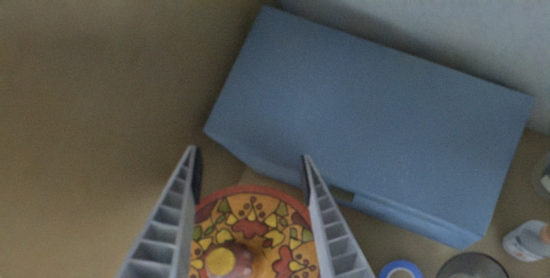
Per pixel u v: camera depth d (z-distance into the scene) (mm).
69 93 243
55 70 230
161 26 289
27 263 258
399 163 342
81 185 275
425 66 354
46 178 249
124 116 288
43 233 261
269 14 366
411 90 351
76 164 265
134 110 294
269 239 267
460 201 336
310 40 361
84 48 242
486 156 341
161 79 307
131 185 318
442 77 352
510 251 440
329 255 136
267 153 348
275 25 365
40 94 227
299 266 263
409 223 410
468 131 344
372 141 346
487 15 328
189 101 346
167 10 289
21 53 211
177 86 326
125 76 276
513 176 469
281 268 263
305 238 266
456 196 337
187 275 129
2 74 206
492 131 344
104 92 265
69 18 227
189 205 139
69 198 270
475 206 335
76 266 296
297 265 263
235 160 453
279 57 360
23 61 213
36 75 222
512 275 453
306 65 358
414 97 350
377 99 351
